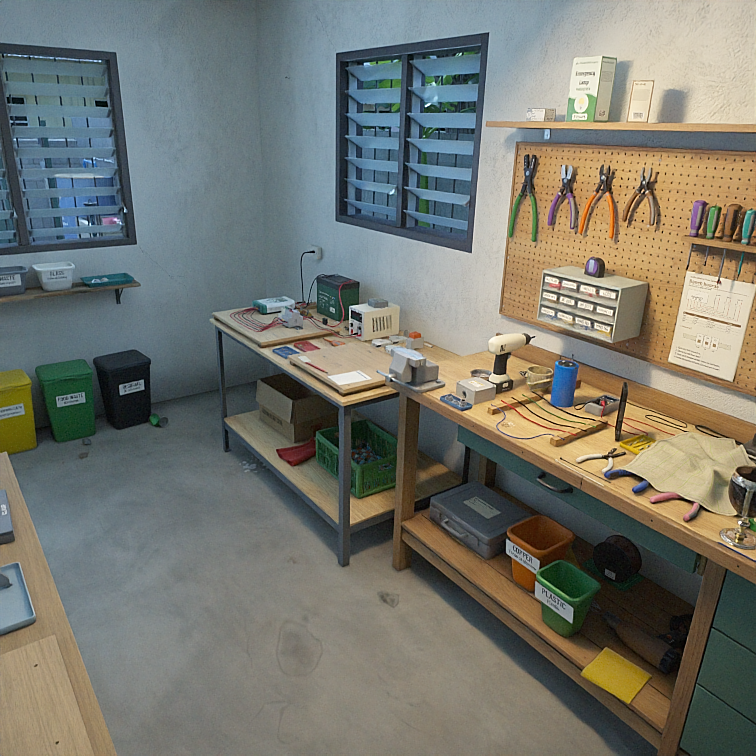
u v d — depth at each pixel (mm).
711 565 1520
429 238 2958
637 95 1856
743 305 1852
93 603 2478
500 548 2412
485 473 2835
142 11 3508
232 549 2812
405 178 3076
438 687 2144
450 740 1959
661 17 1909
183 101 3774
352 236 3472
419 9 2728
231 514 3063
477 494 2639
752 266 1812
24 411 3518
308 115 3601
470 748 1935
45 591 1305
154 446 3684
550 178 2317
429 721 2020
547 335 2497
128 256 3865
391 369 2271
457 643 2329
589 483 1710
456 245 2819
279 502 3169
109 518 3009
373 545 2862
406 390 2312
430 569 2715
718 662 1554
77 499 3153
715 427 1994
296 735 1963
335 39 3257
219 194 4072
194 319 4234
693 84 1871
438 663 2240
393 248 3195
